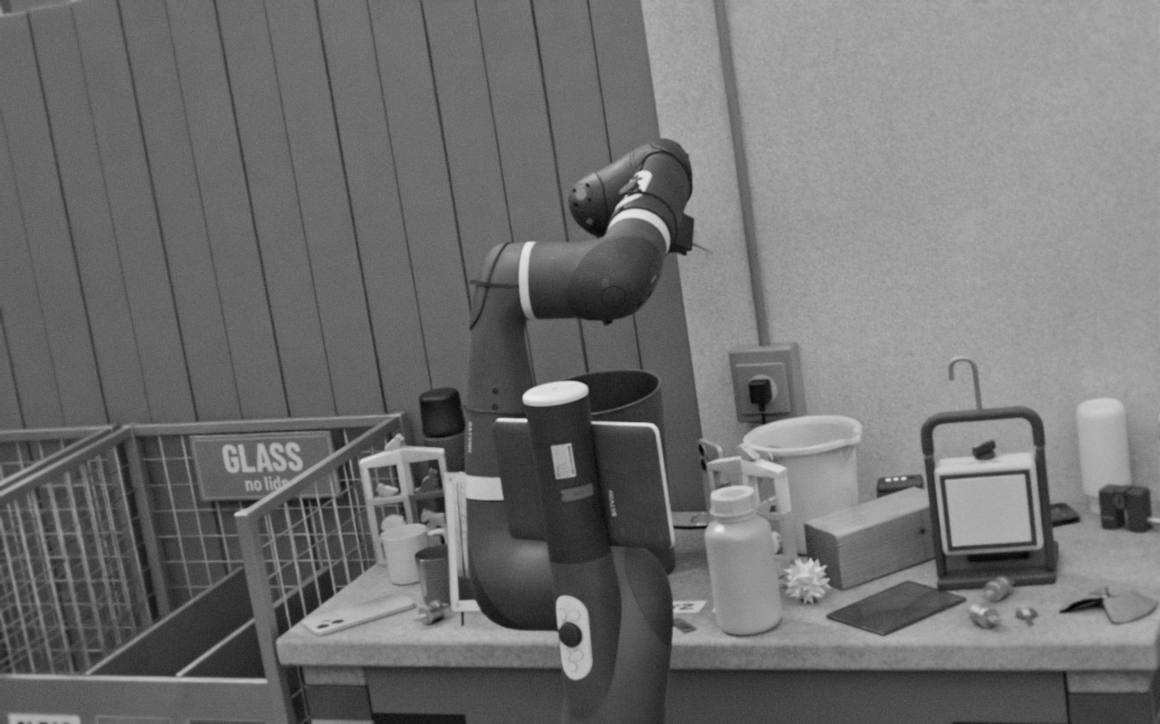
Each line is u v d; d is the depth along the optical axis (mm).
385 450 3859
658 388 3286
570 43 3529
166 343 3975
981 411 3044
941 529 3082
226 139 3814
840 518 3206
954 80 3299
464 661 3203
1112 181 3249
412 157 3686
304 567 3990
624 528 2704
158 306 3960
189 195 3878
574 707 2737
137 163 3897
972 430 3435
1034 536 3044
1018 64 3256
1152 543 3157
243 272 3873
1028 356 3369
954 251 3370
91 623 4220
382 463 3565
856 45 3342
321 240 3795
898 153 3362
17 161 3994
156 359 3993
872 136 3370
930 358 3430
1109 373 3328
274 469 3907
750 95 3427
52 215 3996
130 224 3936
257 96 3773
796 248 3465
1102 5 3187
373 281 3782
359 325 3811
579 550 2694
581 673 2721
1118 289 3289
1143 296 3277
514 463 2779
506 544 2862
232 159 3820
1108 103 3221
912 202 3374
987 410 3042
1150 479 3347
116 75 3865
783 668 3011
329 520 3947
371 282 3784
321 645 3292
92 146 3928
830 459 3296
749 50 3408
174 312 3951
